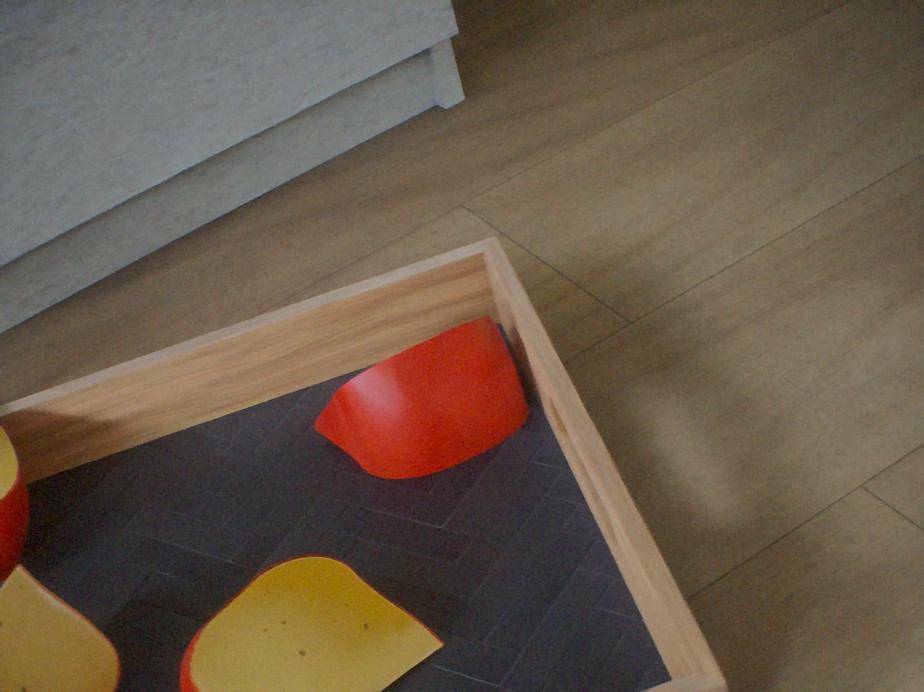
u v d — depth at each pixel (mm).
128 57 945
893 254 867
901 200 903
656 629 667
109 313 1018
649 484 777
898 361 800
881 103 986
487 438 803
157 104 972
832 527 726
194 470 854
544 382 774
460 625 721
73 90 938
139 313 1009
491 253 850
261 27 981
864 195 915
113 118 961
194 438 875
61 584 810
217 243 1050
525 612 717
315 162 1093
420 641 709
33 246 979
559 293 914
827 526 728
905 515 721
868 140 957
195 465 857
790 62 1050
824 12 1092
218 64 980
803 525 732
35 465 876
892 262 862
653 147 1009
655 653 681
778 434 782
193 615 769
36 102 929
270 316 856
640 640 688
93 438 873
